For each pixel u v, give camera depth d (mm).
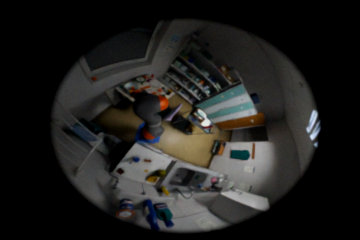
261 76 982
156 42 569
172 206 405
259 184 868
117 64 580
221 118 2405
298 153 607
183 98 2507
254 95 1220
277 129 1403
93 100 674
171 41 641
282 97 1017
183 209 389
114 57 450
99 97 746
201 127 1499
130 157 677
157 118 490
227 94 1532
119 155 1057
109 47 273
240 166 1597
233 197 481
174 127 2047
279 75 648
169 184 761
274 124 1563
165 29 349
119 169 536
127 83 845
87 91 482
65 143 294
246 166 1469
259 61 727
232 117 2117
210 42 791
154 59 928
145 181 666
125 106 1419
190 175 1044
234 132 3972
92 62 291
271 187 624
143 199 295
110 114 1200
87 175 262
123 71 700
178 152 1929
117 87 797
